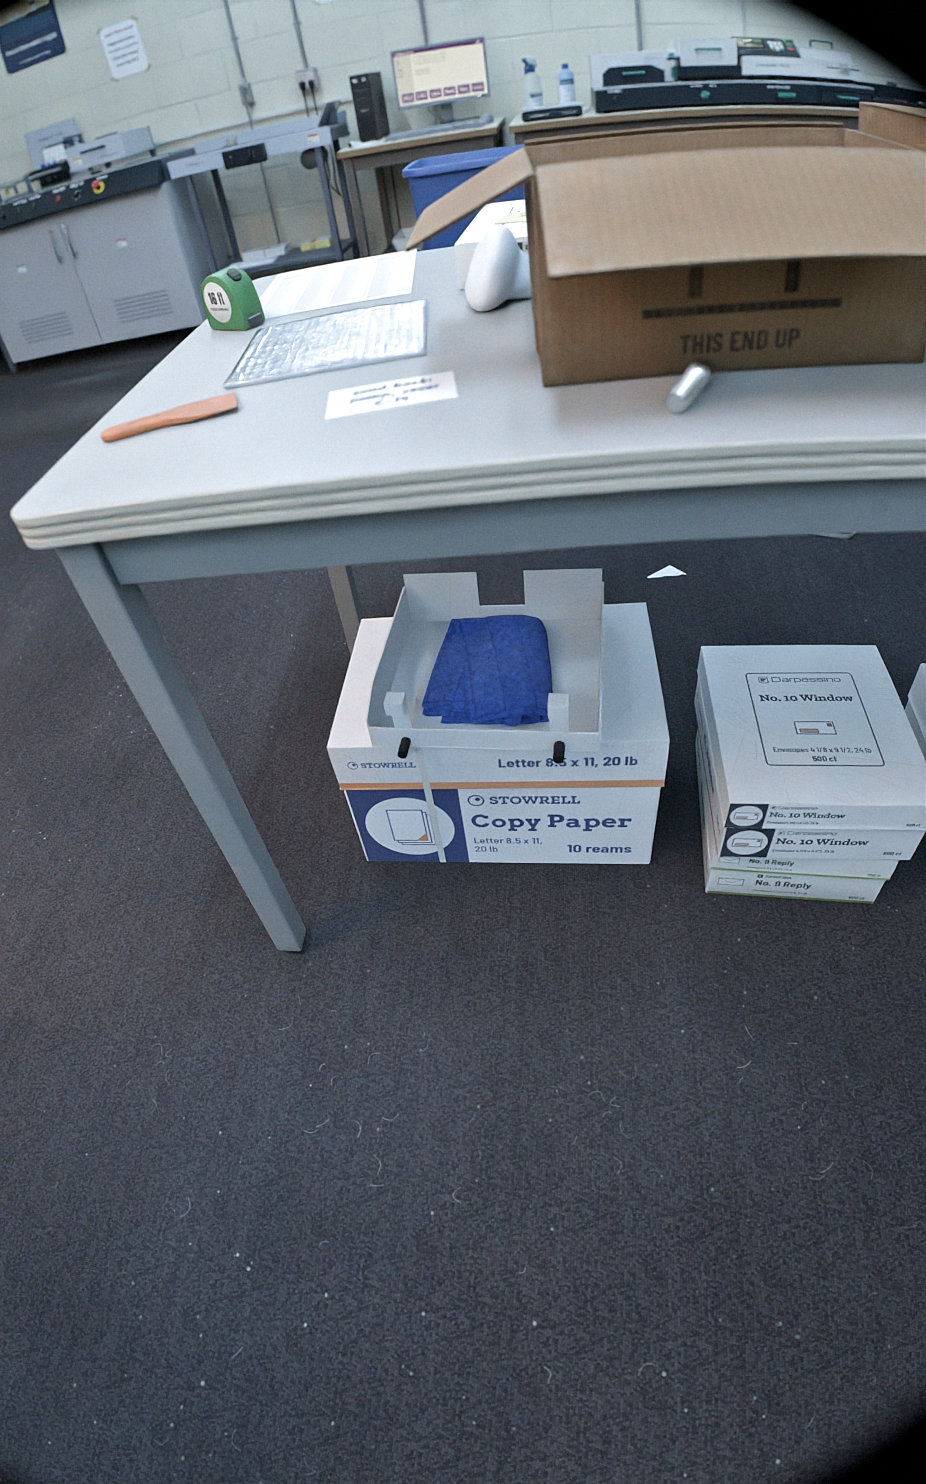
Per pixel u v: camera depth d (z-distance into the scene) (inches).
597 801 40.03
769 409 19.17
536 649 40.54
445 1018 39.04
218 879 48.10
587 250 16.81
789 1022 35.70
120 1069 39.80
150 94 131.86
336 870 47.05
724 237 16.23
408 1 115.15
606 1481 24.13
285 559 23.64
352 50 122.83
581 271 16.67
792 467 18.36
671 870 43.06
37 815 55.20
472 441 20.35
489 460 19.36
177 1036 40.72
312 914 45.01
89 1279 32.25
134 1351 29.84
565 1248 30.57
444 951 41.81
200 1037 40.47
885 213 15.66
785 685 39.74
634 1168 32.39
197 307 141.06
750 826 35.91
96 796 55.59
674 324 20.50
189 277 136.86
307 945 43.54
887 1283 26.98
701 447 18.26
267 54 124.75
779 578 60.74
